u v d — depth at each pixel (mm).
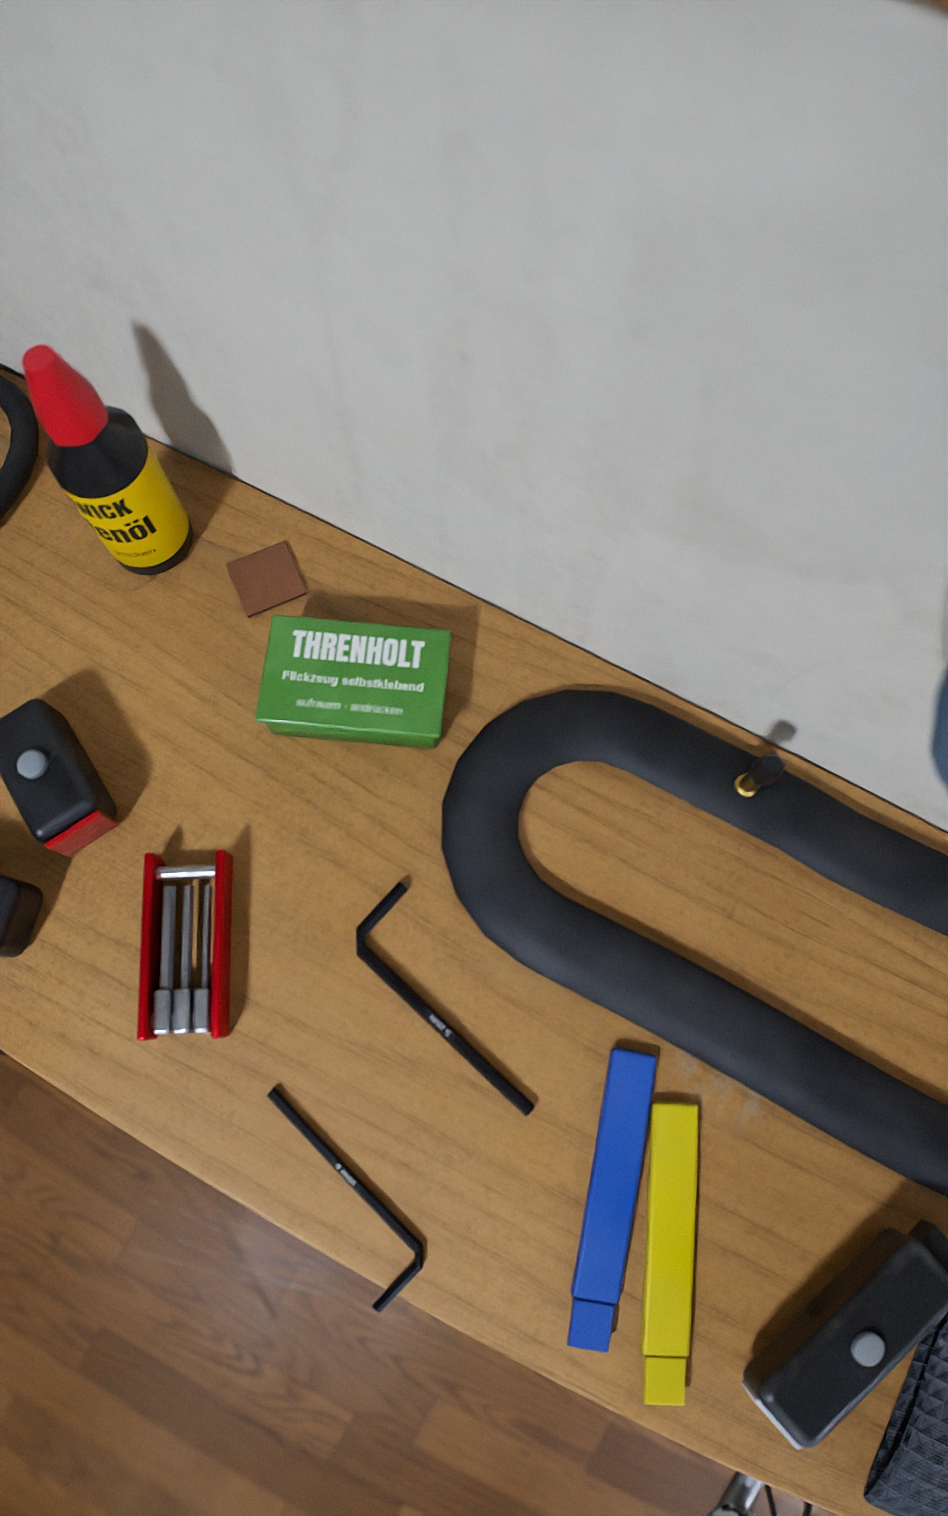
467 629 407
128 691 396
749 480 251
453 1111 348
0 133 266
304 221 243
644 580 328
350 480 374
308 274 264
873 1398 318
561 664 402
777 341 202
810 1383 291
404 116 194
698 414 238
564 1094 351
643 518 294
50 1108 1518
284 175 230
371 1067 353
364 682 373
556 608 385
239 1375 1401
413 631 380
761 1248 335
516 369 258
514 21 160
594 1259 328
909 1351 295
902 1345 294
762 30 140
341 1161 340
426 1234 335
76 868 373
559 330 235
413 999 355
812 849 370
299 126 211
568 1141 346
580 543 327
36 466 429
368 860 376
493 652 404
